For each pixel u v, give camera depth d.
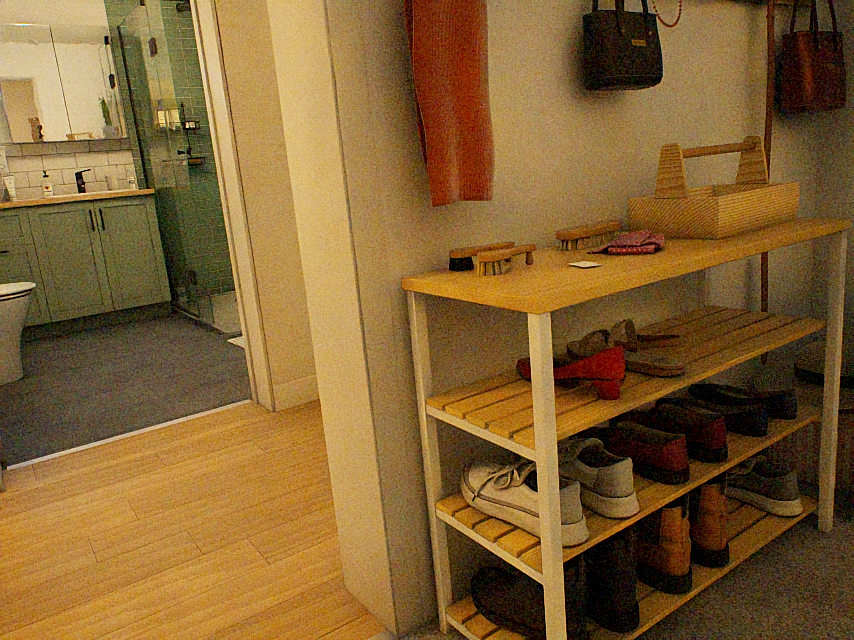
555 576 0.942
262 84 2.316
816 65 1.628
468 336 1.245
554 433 0.901
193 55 4.852
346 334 1.155
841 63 1.701
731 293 1.732
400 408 1.170
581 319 1.417
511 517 1.077
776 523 1.389
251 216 2.356
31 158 4.367
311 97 1.084
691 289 1.629
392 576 1.212
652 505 1.099
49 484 2.054
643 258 1.061
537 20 1.238
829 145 1.853
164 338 3.894
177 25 4.764
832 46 1.677
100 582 1.511
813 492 1.605
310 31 1.043
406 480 1.199
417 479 1.221
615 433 1.236
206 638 1.292
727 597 1.269
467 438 1.278
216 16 2.202
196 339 3.792
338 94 1.024
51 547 1.682
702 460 1.227
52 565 1.599
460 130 1.063
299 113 1.132
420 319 1.107
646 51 1.266
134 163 4.723
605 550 1.093
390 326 1.135
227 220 2.447
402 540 1.212
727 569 1.265
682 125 1.524
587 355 1.239
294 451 2.128
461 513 1.130
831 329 1.348
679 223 1.232
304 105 1.111
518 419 1.005
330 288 1.171
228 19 2.222
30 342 4.128
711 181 1.616
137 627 1.344
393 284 1.135
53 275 4.149
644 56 1.263
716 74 1.571
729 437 1.319
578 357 1.249
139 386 2.989
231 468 2.046
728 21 1.570
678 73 1.491
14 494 2.007
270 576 1.473
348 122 1.040
